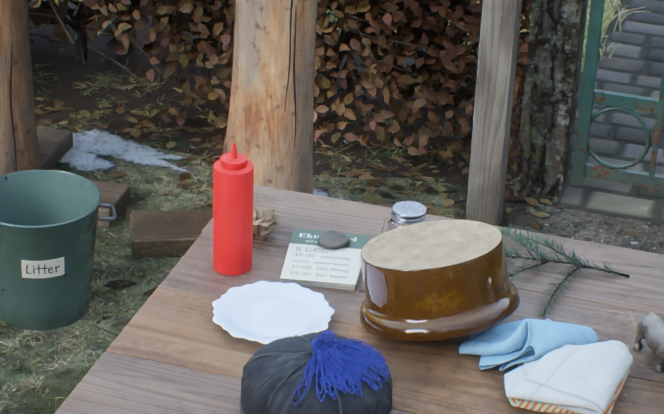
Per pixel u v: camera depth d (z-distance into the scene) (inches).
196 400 83.54
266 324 89.67
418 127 186.91
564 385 83.07
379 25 172.85
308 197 103.65
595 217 169.29
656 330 87.11
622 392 85.56
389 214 102.04
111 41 191.15
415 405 83.86
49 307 145.28
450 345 89.00
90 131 182.44
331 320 90.91
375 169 176.94
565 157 169.74
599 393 82.40
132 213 162.09
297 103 152.73
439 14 170.72
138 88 193.66
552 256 96.21
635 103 165.67
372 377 80.84
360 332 89.83
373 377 80.88
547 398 82.50
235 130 155.01
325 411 79.30
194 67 187.59
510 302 88.03
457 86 172.33
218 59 179.27
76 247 143.61
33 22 192.78
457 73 171.68
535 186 171.70
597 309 92.87
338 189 172.74
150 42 179.86
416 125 187.37
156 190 171.02
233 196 92.48
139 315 90.53
